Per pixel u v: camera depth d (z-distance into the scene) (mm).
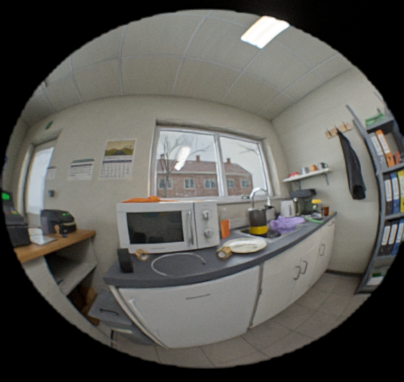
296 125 1220
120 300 200
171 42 318
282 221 894
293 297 455
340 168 774
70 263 381
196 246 519
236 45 379
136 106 933
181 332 204
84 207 653
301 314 286
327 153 903
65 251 437
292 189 1436
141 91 926
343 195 754
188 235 519
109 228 704
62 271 234
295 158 1352
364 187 457
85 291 335
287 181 1359
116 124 841
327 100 632
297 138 1262
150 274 284
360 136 436
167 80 847
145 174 877
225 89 1058
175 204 527
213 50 472
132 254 432
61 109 518
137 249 405
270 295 393
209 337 218
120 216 436
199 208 560
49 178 508
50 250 155
